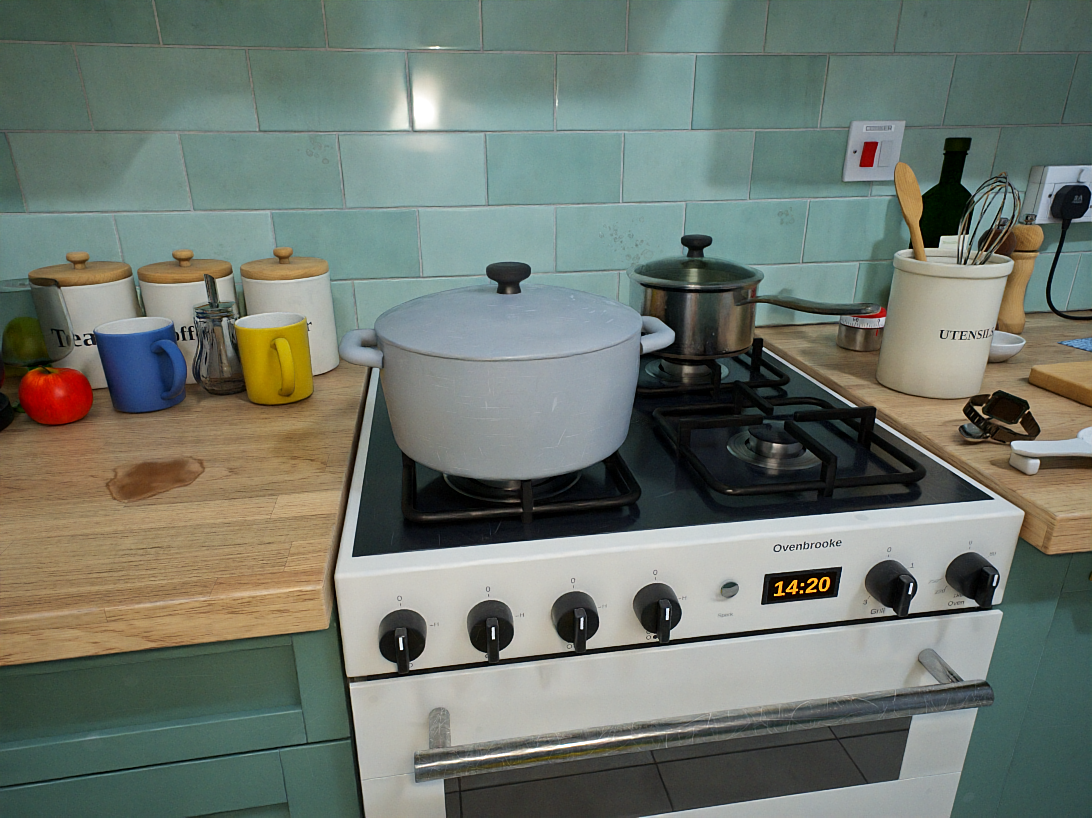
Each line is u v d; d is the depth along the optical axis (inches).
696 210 43.36
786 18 40.33
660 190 42.59
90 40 35.55
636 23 39.16
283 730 24.37
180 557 22.25
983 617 26.65
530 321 23.39
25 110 36.16
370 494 26.67
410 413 24.01
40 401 31.00
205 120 37.52
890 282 47.16
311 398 35.09
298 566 21.75
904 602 24.34
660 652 24.81
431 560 22.70
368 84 38.12
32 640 19.98
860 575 25.32
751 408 34.56
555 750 22.53
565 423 23.26
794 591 25.04
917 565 25.57
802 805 28.74
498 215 41.58
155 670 23.10
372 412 34.41
